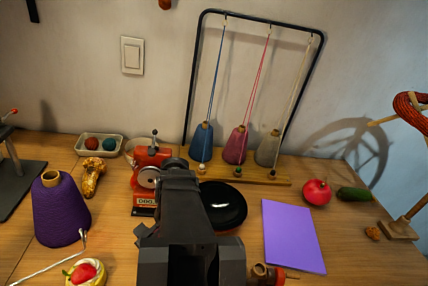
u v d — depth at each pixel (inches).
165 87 33.75
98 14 27.75
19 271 20.38
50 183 20.05
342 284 24.73
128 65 31.02
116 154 33.61
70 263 21.64
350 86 36.13
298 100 35.08
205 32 29.95
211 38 30.43
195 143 34.51
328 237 29.41
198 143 34.22
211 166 35.34
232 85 34.45
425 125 20.95
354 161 45.68
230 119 37.76
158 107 35.47
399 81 36.33
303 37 31.30
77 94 33.19
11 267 20.51
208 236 8.44
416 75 35.98
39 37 28.60
